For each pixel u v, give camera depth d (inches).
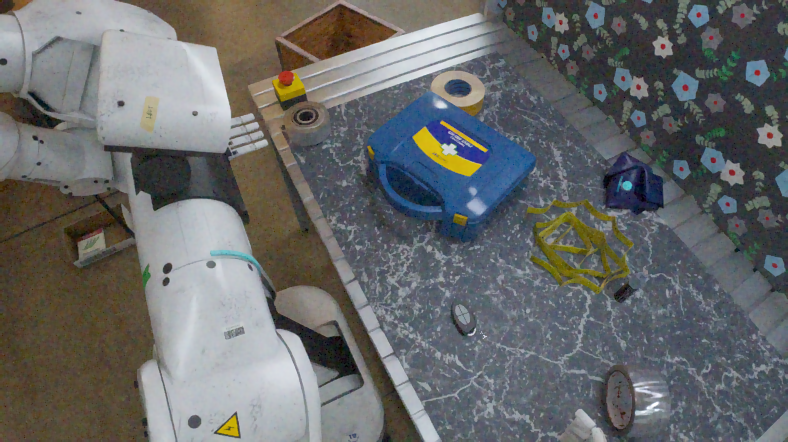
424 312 32.19
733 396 28.20
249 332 14.08
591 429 20.96
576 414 21.59
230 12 105.96
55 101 18.71
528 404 28.52
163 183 14.19
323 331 46.26
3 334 60.79
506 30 51.33
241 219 17.85
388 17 103.45
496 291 33.04
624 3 35.97
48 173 21.02
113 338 60.94
